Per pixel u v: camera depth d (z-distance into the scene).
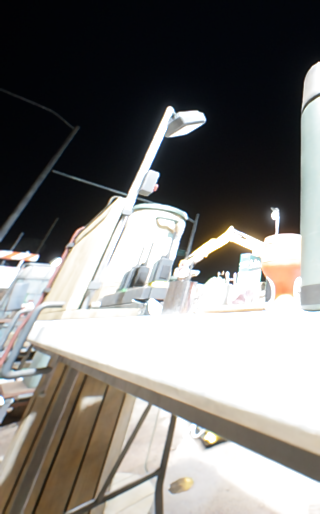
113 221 0.555
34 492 0.757
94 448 0.868
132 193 0.617
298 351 0.092
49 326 0.428
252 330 0.113
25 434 0.823
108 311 0.496
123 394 0.981
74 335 0.299
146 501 0.948
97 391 0.920
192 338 0.139
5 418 1.936
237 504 0.965
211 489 1.053
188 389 0.124
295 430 0.082
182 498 1.010
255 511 0.927
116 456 0.936
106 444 0.899
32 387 1.283
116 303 0.653
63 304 0.476
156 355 0.156
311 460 0.115
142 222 1.303
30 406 0.873
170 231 1.377
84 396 0.895
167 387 0.137
